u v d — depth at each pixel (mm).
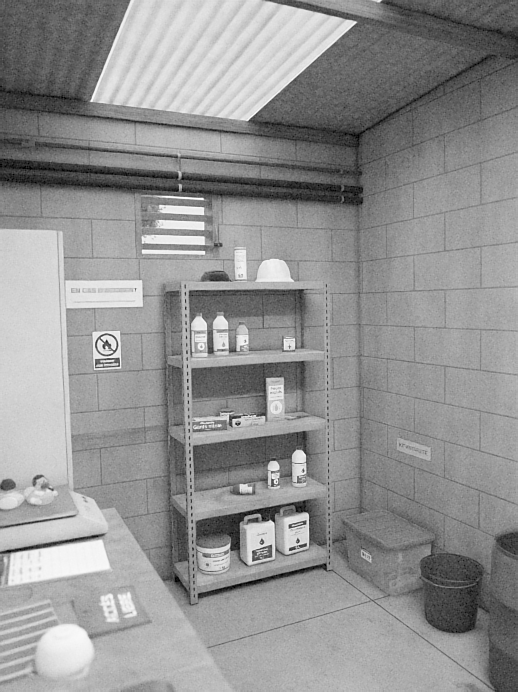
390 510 3660
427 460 3326
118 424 3224
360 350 3881
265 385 3604
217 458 3490
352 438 3906
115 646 1248
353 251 3833
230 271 3465
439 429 3225
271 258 3577
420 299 3319
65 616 1373
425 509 3359
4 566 1616
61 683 1123
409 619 2909
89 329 3130
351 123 3625
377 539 3195
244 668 2542
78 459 3139
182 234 3425
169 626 1325
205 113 3321
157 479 3336
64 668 1146
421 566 2939
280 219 3590
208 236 3474
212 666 1172
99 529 1843
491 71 2772
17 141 2848
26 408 2030
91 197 3099
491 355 2864
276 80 2948
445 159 3084
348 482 3910
